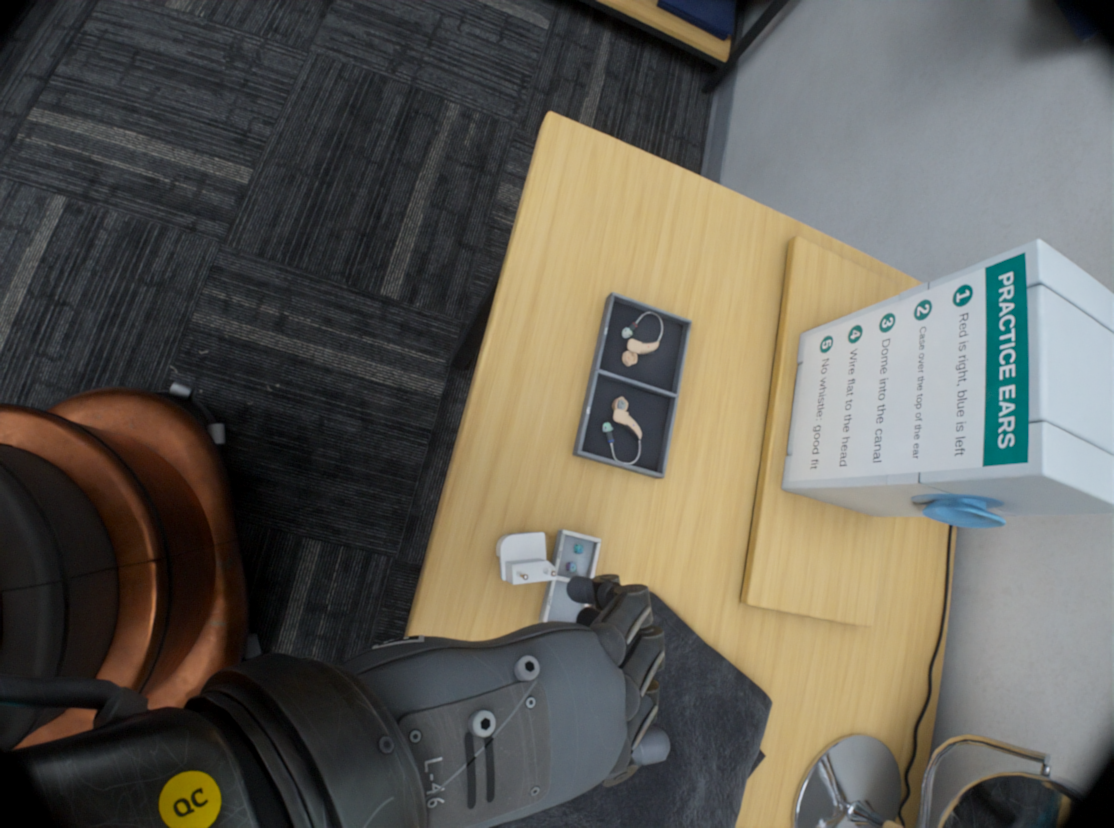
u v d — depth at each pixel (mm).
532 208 471
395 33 1280
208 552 744
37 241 981
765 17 1253
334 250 1158
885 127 840
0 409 531
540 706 145
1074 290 313
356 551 1077
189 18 1137
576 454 437
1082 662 408
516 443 434
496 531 418
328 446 1093
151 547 560
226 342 1066
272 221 1128
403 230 1209
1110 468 298
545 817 380
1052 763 398
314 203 1160
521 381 443
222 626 765
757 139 1245
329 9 1240
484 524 416
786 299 521
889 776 477
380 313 1165
